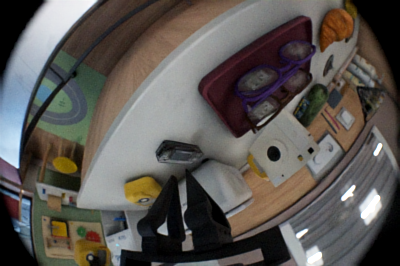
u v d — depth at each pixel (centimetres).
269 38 8.8
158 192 19.6
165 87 10.8
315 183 31.5
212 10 13.4
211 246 6.3
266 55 11.5
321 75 21.1
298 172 36.8
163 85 10.6
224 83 12.6
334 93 26.8
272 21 8.5
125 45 63.1
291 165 21.0
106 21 44.1
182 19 19.4
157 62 14.7
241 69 12.0
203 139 19.4
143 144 14.8
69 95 63.3
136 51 31.8
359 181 18.5
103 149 12.6
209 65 10.8
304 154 18.5
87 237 74.1
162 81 10.2
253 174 46.6
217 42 9.2
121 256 7.6
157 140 15.4
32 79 7.3
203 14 14.4
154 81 10.0
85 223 84.8
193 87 12.0
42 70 8.2
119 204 25.6
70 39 37.8
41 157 73.4
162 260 6.5
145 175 20.2
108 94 30.2
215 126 18.2
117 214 53.0
